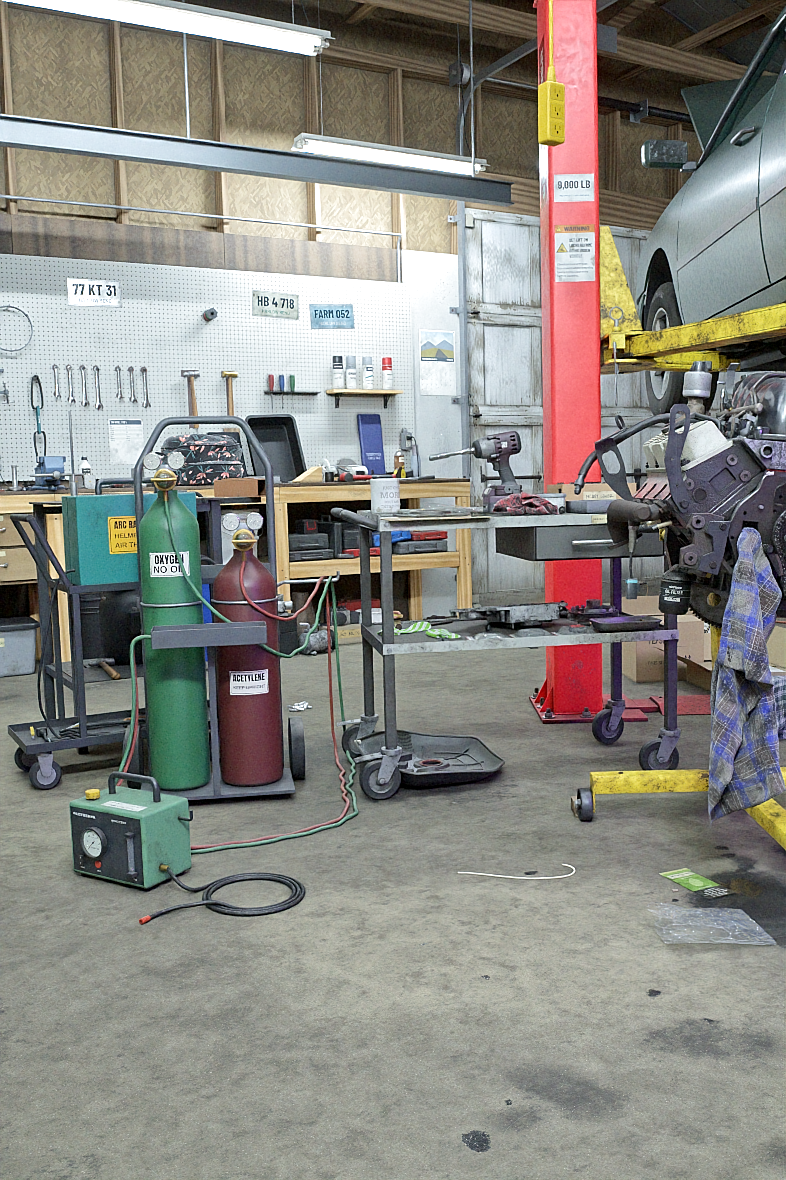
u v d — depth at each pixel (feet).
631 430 8.903
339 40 21.985
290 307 21.418
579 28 12.813
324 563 19.988
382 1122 5.145
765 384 8.277
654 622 10.708
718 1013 6.097
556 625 11.441
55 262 19.134
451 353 23.442
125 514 11.316
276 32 14.546
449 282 23.285
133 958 7.025
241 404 21.083
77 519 11.077
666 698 10.803
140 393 20.083
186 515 10.263
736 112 14.173
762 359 16.135
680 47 23.227
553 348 13.232
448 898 7.913
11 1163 4.879
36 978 6.761
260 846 9.160
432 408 23.327
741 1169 4.704
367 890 8.111
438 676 16.868
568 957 6.879
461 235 23.012
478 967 6.775
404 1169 4.782
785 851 8.680
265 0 21.138
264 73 21.267
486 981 6.581
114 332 19.753
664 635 10.686
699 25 26.632
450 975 6.675
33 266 18.954
